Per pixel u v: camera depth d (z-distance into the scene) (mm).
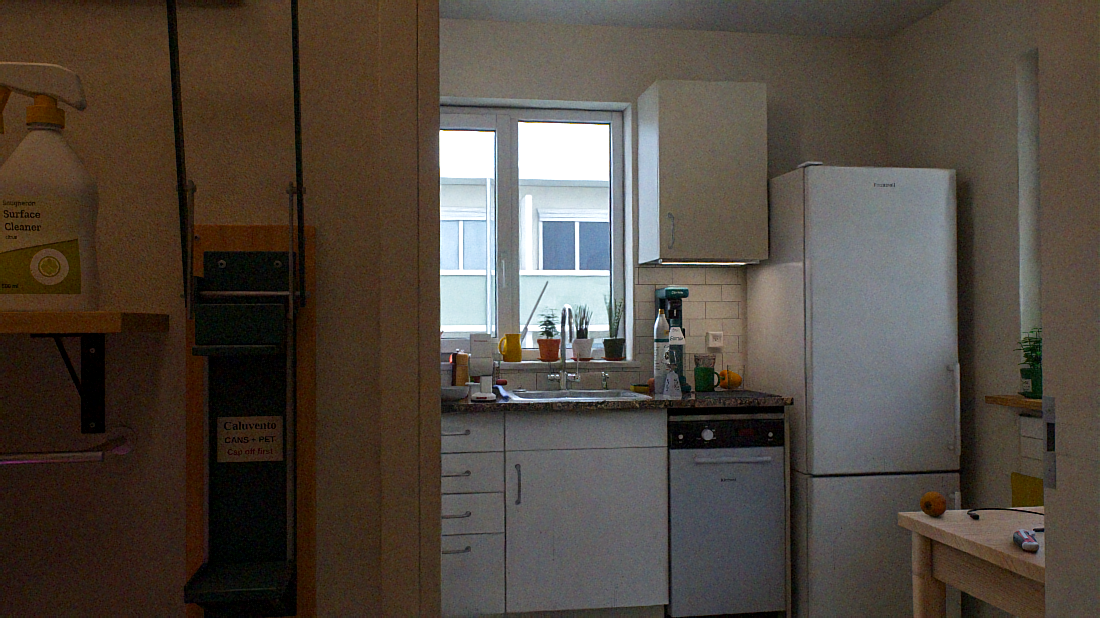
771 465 3532
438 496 1088
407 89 1089
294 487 1054
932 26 3914
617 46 4069
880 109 4267
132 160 1051
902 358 3533
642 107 3987
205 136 1064
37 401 1031
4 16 1031
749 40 4168
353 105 1092
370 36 1096
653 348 4067
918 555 2114
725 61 4149
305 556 1060
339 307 1086
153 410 1051
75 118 1042
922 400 3544
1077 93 1328
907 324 3538
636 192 4073
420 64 1091
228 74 1069
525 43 4002
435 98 1094
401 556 1080
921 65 3997
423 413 1086
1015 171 3390
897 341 3531
